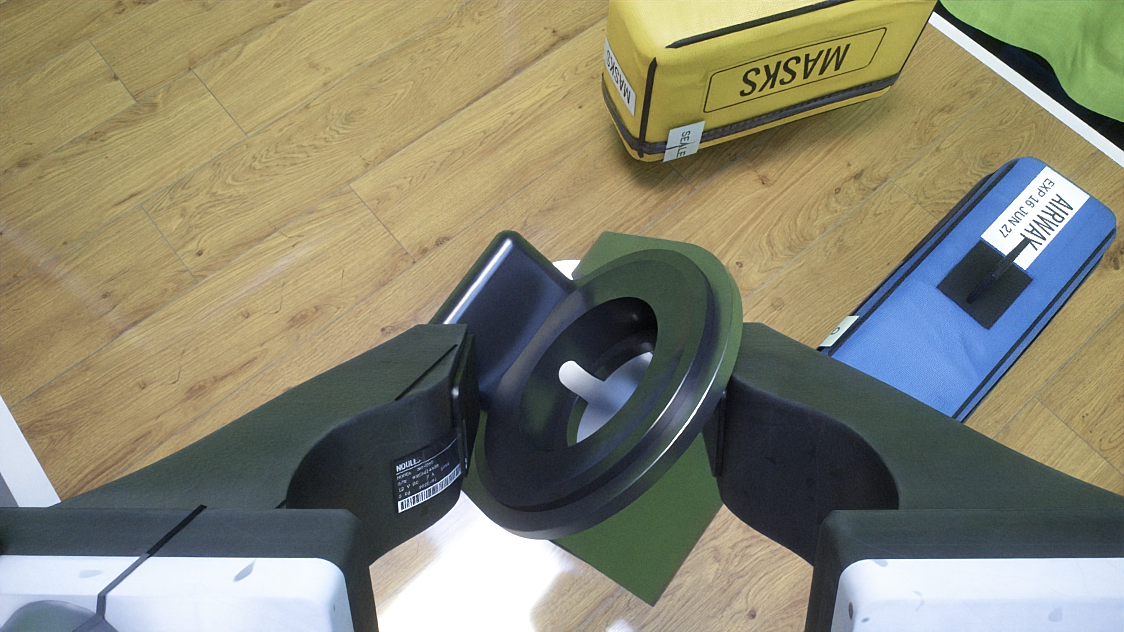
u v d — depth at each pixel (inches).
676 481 7.08
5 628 2.18
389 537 4.36
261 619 2.26
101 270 21.50
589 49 24.63
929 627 2.21
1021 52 29.83
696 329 4.40
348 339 20.66
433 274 21.43
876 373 15.25
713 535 18.61
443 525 18.71
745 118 20.44
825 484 4.00
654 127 19.60
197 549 2.41
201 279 21.38
